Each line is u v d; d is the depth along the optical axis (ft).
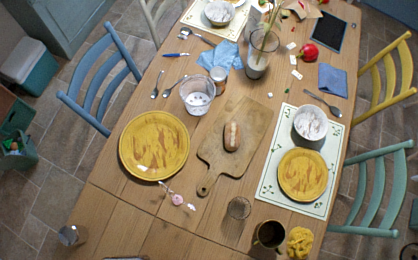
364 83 6.221
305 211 2.720
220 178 2.891
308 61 3.483
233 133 2.880
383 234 2.270
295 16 3.779
